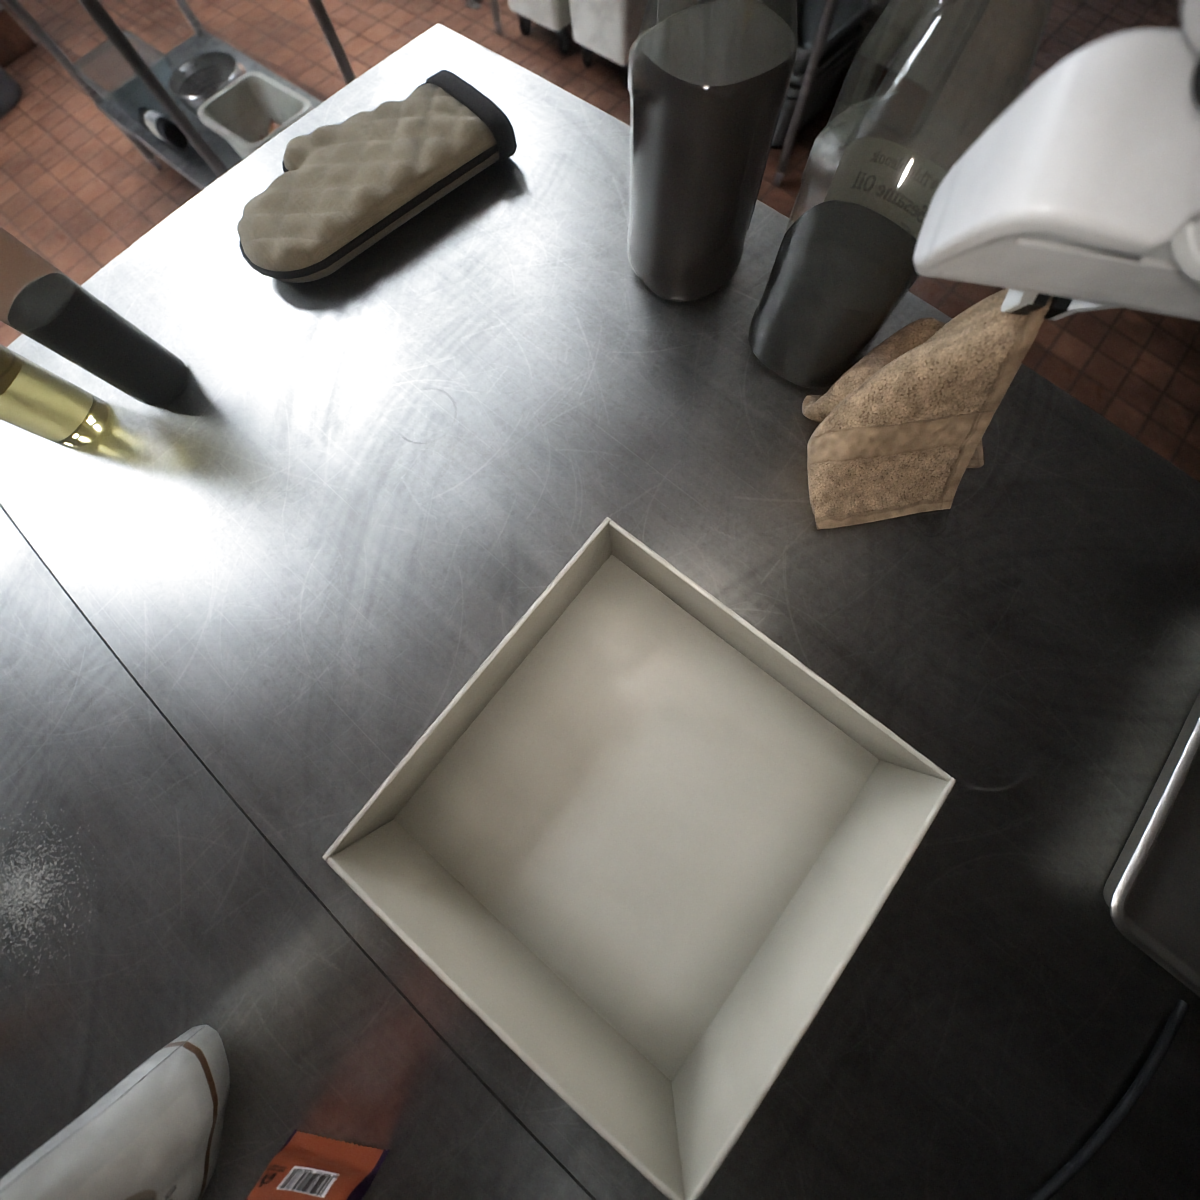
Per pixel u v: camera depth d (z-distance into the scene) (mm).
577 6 1553
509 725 301
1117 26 1843
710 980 266
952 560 328
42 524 343
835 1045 261
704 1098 224
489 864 281
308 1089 257
